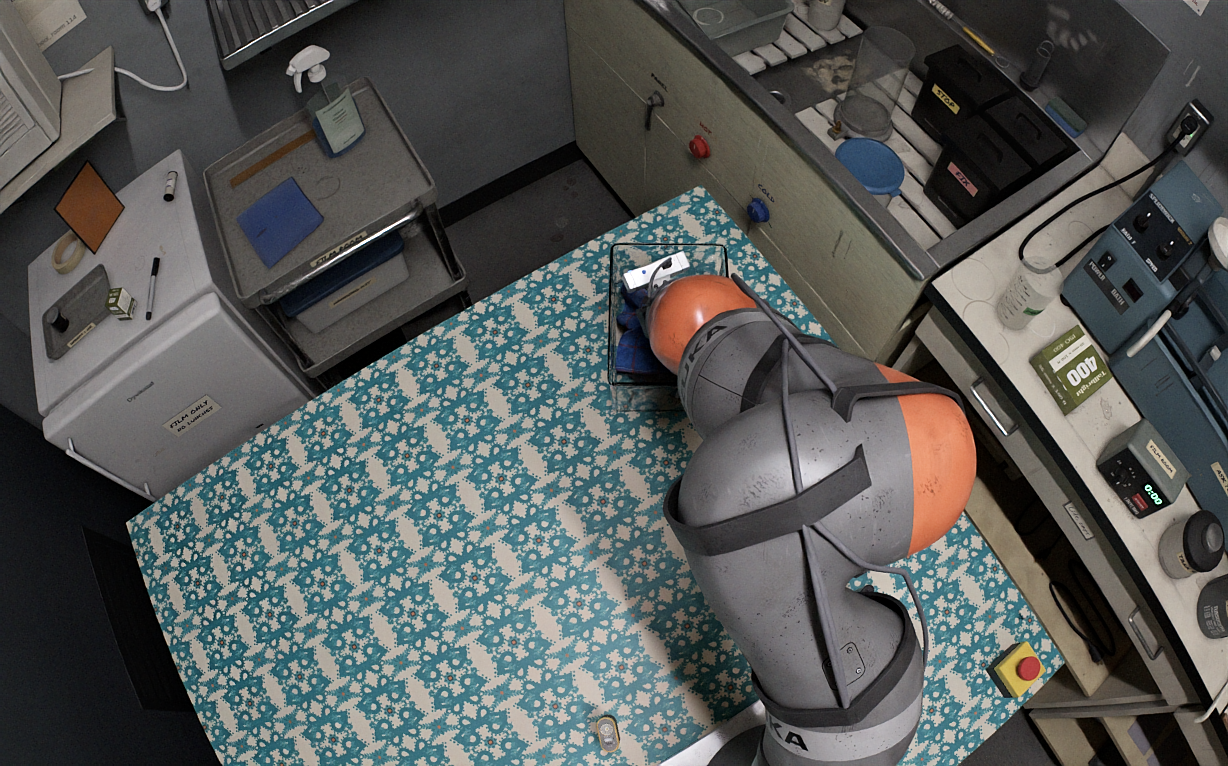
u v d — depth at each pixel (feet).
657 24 4.490
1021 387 3.347
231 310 3.981
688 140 5.086
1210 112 3.000
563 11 5.692
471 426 3.894
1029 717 5.262
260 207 4.228
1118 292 3.094
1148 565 2.947
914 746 3.197
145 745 3.266
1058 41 3.790
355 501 3.705
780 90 4.940
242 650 3.326
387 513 3.685
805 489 1.448
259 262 4.099
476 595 3.525
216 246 4.298
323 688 3.278
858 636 1.595
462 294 5.352
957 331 3.573
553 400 3.962
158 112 4.008
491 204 7.338
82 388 3.497
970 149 3.896
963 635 3.436
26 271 4.021
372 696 3.280
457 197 6.956
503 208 7.316
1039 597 4.411
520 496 3.742
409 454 3.822
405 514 3.686
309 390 5.322
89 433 3.638
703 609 3.517
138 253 3.880
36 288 3.789
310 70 3.795
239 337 4.030
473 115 6.157
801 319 4.182
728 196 5.033
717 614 1.631
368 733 3.195
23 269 3.983
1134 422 3.270
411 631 3.434
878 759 1.623
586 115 6.573
